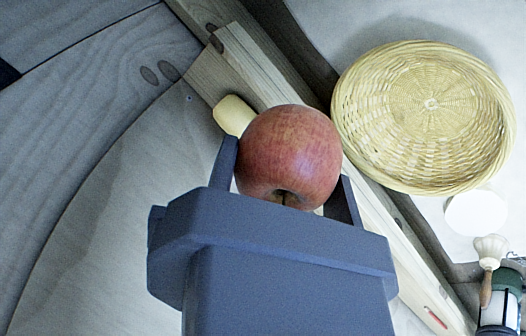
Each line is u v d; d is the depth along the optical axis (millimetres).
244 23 179
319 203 147
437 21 228
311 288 102
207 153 218
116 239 145
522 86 301
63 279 97
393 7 209
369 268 126
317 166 126
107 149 113
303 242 103
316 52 265
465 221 551
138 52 92
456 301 880
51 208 76
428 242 667
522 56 259
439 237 642
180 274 80
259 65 168
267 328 83
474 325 1044
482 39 246
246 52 149
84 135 83
